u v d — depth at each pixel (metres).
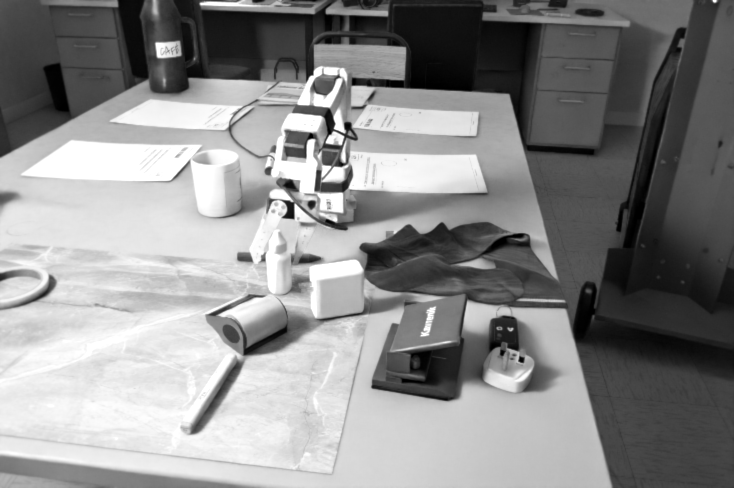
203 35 2.990
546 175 3.371
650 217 1.958
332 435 0.632
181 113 1.615
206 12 4.133
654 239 2.018
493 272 0.915
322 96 0.949
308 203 0.862
